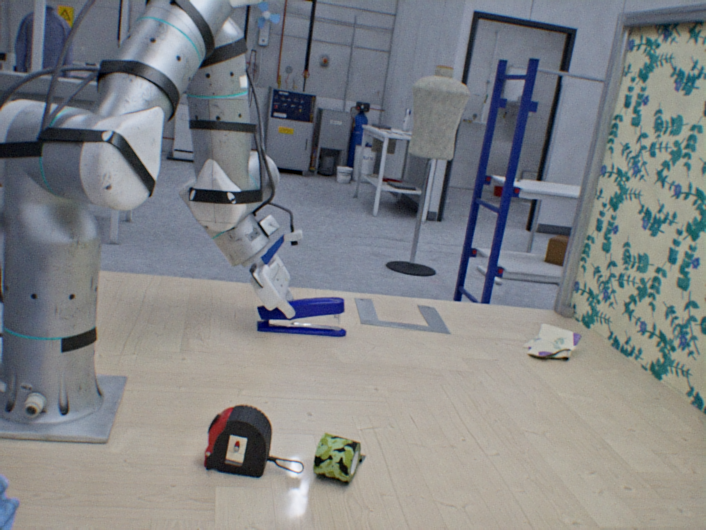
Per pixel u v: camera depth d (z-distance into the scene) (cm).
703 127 144.9
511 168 363.0
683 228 148.5
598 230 181.1
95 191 86.9
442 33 760.0
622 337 166.5
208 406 110.3
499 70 391.1
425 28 829.2
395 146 829.7
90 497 83.7
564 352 155.8
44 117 86.7
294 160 941.5
